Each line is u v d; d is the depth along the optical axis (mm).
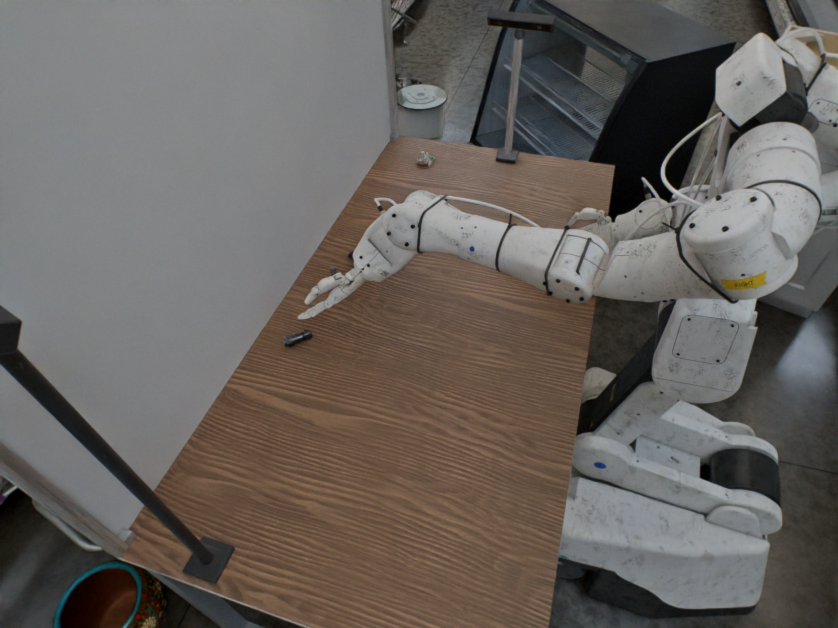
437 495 941
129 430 868
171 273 885
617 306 2317
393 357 1147
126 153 747
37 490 699
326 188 1370
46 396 507
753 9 4522
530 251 858
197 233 927
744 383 2037
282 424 1045
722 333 925
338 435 1025
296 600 835
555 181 1560
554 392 1077
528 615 812
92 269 734
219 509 935
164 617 1483
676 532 1306
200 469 986
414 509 926
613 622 1516
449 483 955
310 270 1336
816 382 2031
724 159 851
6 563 1670
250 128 1009
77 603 1485
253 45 966
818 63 880
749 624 1504
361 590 842
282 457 998
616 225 1140
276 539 898
